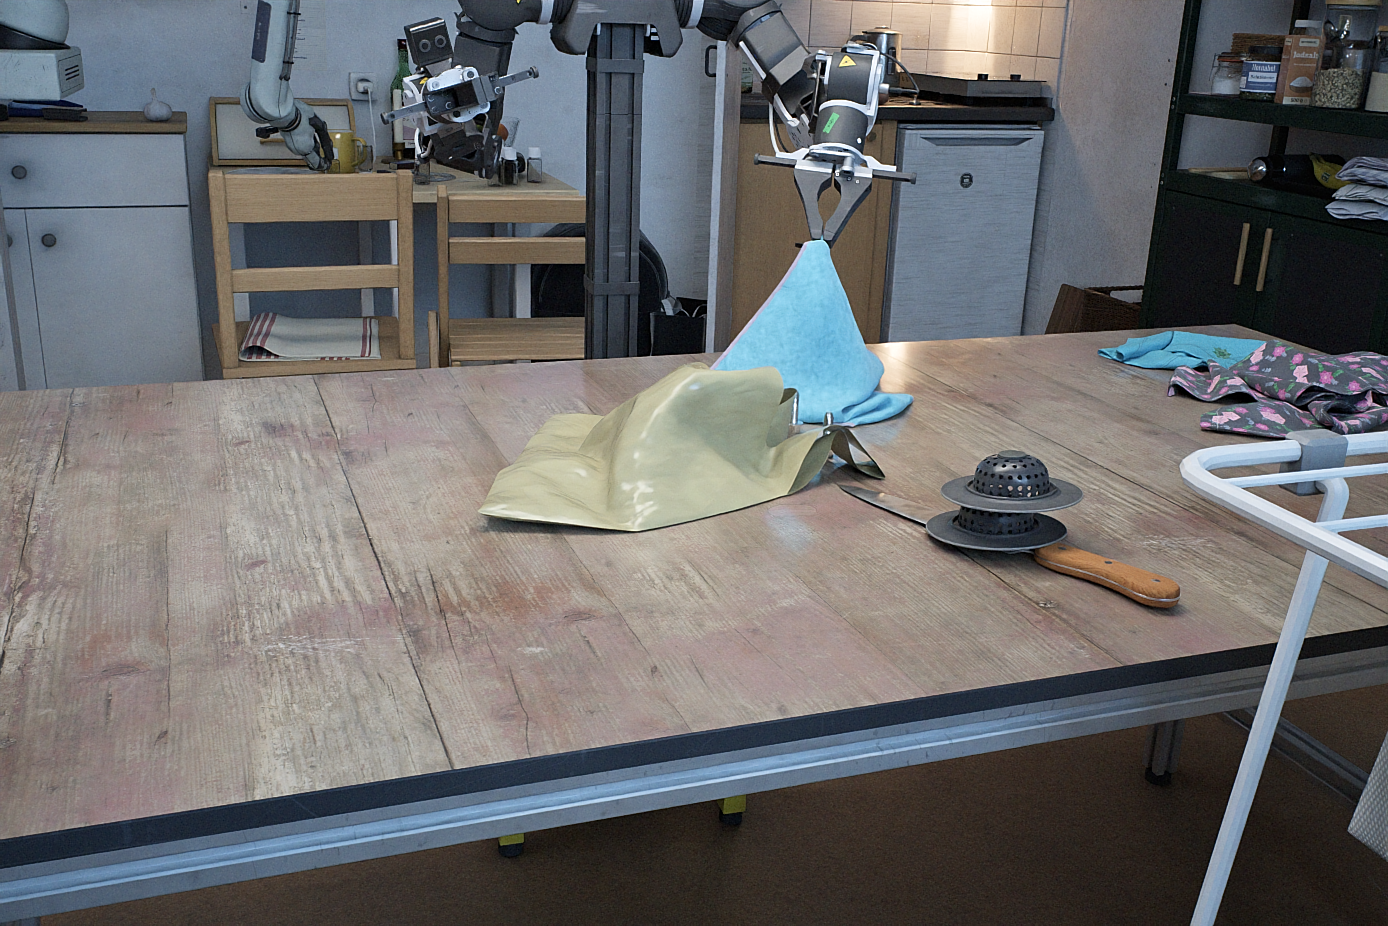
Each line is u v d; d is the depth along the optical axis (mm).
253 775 745
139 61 3352
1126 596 1018
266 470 1218
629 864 1896
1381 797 788
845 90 1487
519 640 913
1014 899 1851
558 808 802
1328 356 1728
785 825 2000
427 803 771
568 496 1141
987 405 1504
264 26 2588
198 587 976
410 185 2569
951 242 4305
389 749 776
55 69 2324
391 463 1248
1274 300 3059
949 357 1708
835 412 1402
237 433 1317
